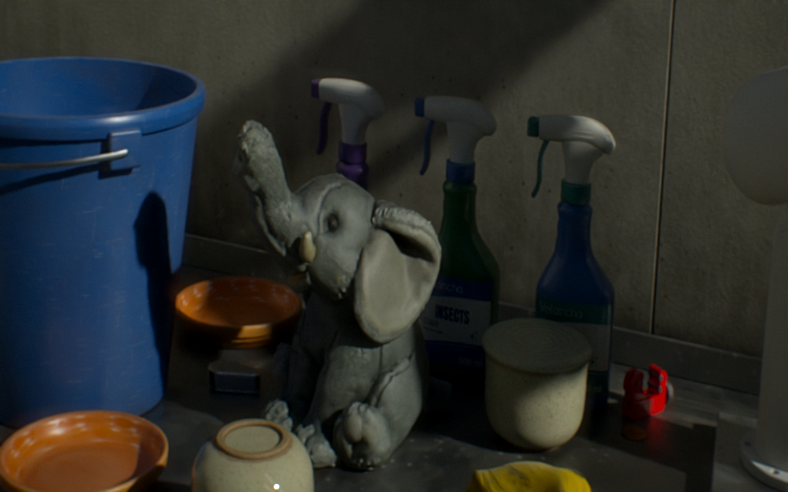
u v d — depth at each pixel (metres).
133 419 1.242
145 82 1.427
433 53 1.568
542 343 1.301
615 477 1.260
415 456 1.275
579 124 1.352
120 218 1.230
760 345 1.465
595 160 1.359
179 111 1.252
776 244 1.221
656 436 1.349
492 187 1.565
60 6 1.777
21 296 1.225
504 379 1.273
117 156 1.191
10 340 1.243
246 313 1.563
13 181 1.191
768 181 1.126
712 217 1.464
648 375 1.495
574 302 1.369
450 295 1.422
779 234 1.220
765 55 1.413
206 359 1.459
